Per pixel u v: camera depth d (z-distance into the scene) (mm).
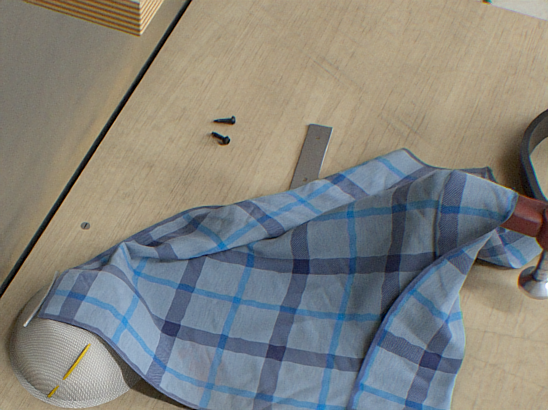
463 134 1112
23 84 939
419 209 951
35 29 924
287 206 1052
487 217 929
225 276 1037
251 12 1204
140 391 983
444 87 1143
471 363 986
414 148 1106
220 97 1147
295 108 1136
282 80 1155
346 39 1180
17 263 1058
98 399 978
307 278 1028
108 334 957
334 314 1009
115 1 520
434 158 1099
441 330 965
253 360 992
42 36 940
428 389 971
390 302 982
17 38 901
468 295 1020
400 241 969
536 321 1005
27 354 977
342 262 1014
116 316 965
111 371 968
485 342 996
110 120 1142
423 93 1140
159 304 1024
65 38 981
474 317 1009
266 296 1025
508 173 1087
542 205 923
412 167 1082
